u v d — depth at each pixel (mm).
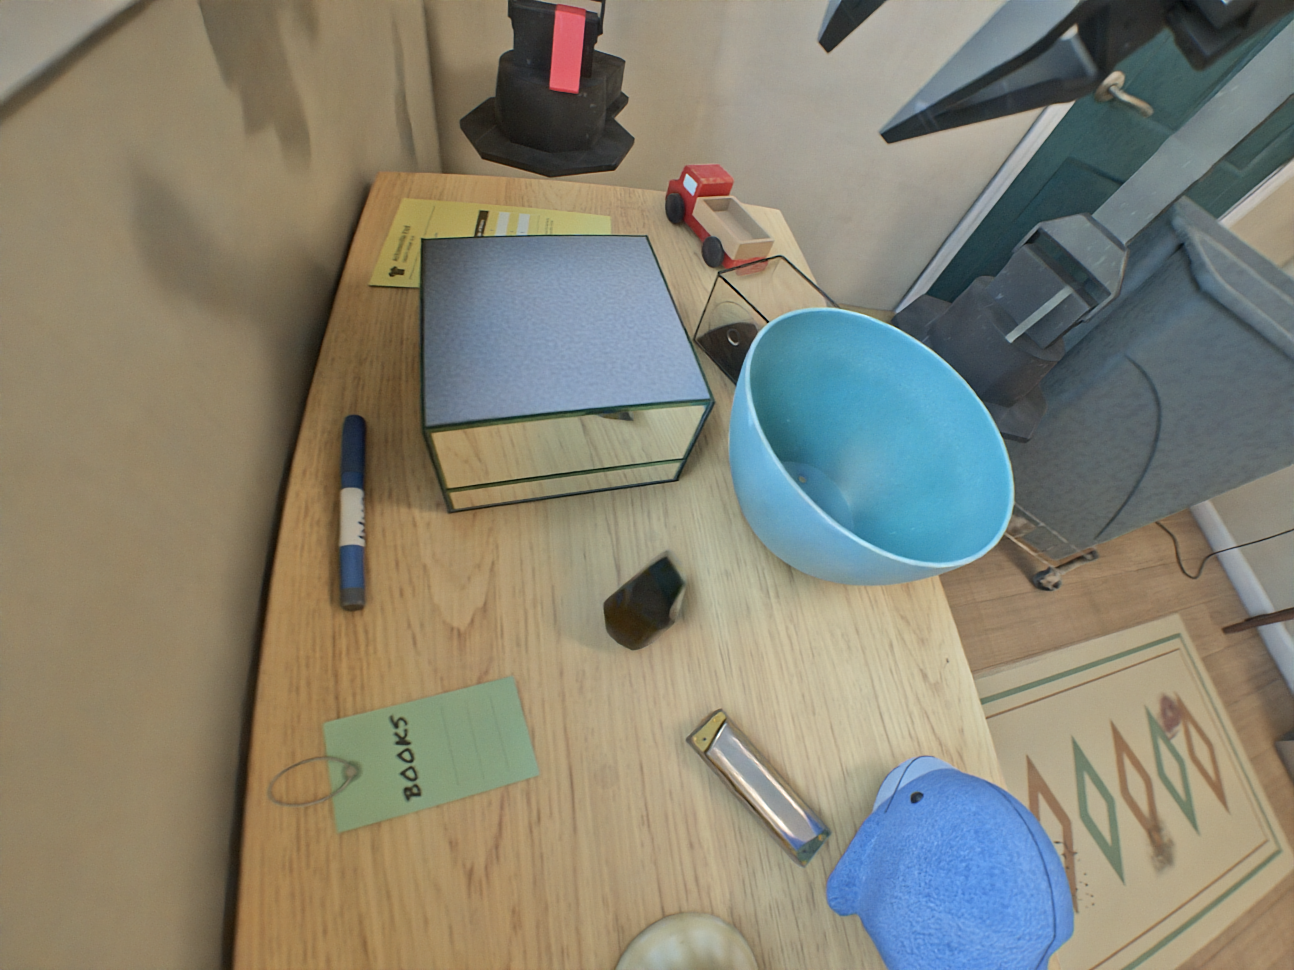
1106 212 369
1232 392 763
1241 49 836
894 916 206
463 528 312
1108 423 949
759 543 359
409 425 335
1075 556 1513
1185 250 780
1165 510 1004
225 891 204
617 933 228
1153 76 885
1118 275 374
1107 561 1547
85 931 130
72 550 145
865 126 957
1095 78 137
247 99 244
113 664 159
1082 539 1199
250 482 271
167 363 196
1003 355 447
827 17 170
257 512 278
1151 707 1298
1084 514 1140
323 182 362
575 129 513
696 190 474
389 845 223
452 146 869
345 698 249
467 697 266
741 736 277
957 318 478
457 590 293
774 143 975
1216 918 1028
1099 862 1035
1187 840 1116
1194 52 114
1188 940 985
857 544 230
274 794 218
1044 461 1104
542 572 312
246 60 239
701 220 482
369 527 296
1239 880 1094
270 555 291
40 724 127
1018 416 502
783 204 1120
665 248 494
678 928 229
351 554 271
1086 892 993
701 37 771
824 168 1042
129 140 164
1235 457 836
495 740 259
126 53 157
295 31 290
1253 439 795
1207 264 689
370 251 403
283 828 213
